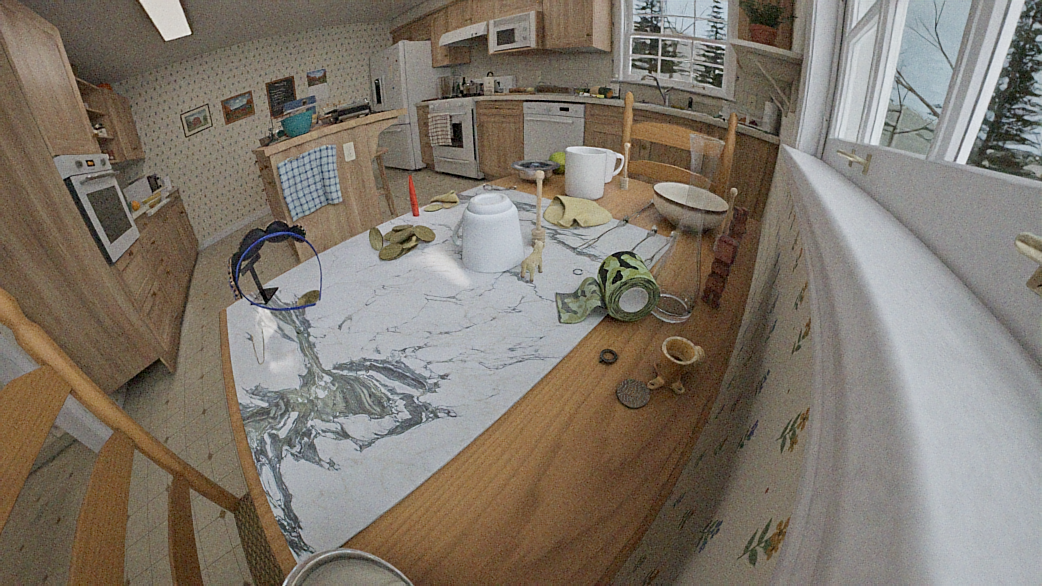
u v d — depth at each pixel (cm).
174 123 159.9
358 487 18.0
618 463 20.4
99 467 9.8
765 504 11.8
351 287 37.9
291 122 122.2
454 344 30.0
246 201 280.9
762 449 17.4
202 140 198.6
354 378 26.2
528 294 36.1
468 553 15.3
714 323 32.0
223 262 211.9
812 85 39.9
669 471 19.4
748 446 21.1
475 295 36.1
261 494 15.8
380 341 30.1
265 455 18.4
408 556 14.7
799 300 24.8
